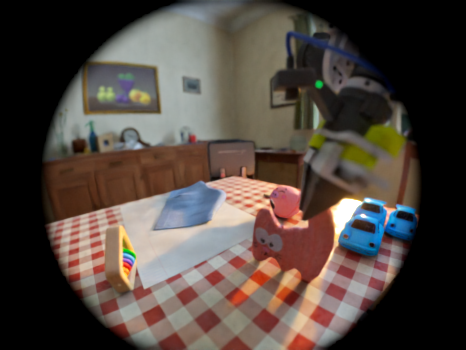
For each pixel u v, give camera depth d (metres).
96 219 0.455
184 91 2.209
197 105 2.403
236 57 2.608
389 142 0.110
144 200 0.604
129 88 1.760
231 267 0.274
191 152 1.964
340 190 0.144
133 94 1.804
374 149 0.113
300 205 0.224
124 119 1.804
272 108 2.352
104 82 1.571
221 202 0.510
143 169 1.632
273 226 0.246
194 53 2.198
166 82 2.037
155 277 0.253
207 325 0.179
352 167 0.110
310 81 0.144
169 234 0.378
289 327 0.171
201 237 0.363
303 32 1.657
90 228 0.403
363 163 0.120
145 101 1.912
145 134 1.999
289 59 0.153
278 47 2.056
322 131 0.162
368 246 0.261
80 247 0.321
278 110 2.303
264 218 0.249
